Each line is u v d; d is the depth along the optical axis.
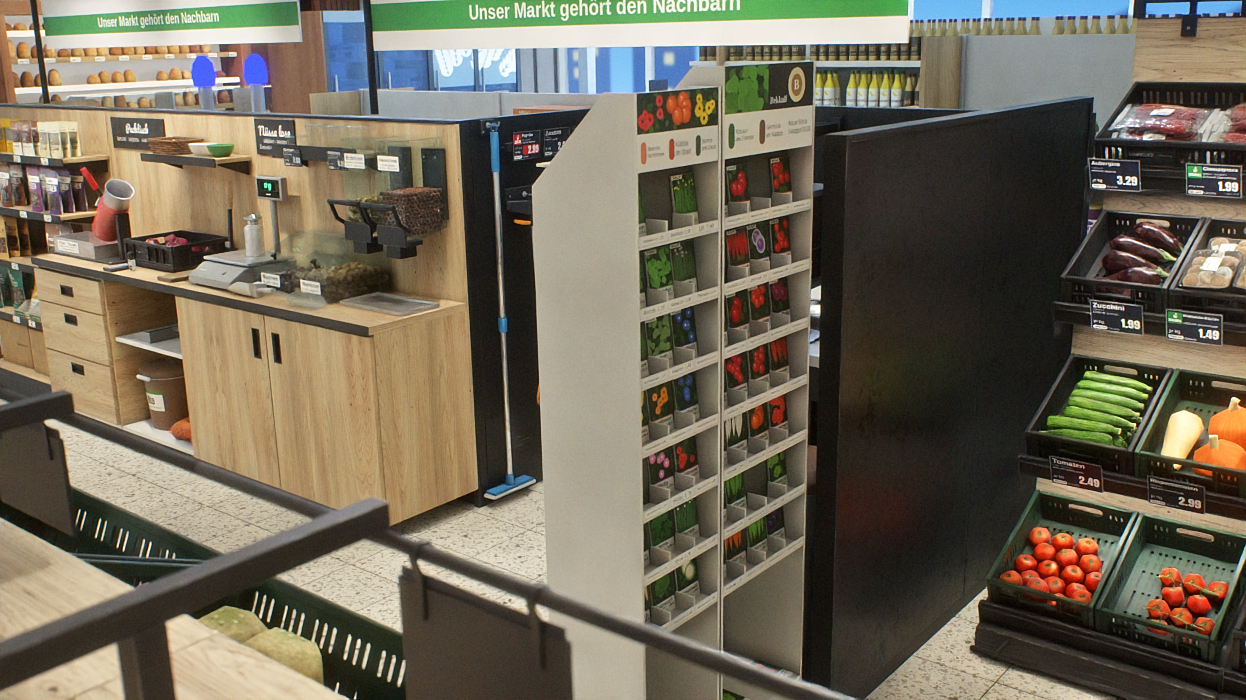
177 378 5.278
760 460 2.758
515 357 4.680
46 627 0.638
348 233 4.386
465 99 7.706
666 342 2.492
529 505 4.666
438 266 4.470
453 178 4.316
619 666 2.550
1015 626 3.377
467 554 4.233
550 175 2.374
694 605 2.627
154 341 5.215
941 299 3.247
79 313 5.428
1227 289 3.215
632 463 2.399
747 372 2.767
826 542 2.962
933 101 5.676
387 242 4.254
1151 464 3.253
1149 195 3.672
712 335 2.551
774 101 2.579
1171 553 3.391
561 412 2.497
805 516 2.973
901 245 3.003
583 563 2.553
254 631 1.626
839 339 2.814
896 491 3.203
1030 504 3.551
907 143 2.944
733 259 2.636
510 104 7.462
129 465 5.204
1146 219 3.692
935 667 3.412
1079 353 3.716
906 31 3.128
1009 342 3.705
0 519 1.231
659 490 2.497
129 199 5.364
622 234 2.288
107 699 0.886
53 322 5.618
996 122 3.366
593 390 2.425
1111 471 3.345
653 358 2.430
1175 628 3.053
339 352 4.220
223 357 4.719
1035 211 3.715
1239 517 3.143
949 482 3.489
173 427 5.205
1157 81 3.766
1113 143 3.499
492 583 0.738
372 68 4.491
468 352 4.474
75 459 5.294
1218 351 3.453
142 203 5.743
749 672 0.622
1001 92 5.780
